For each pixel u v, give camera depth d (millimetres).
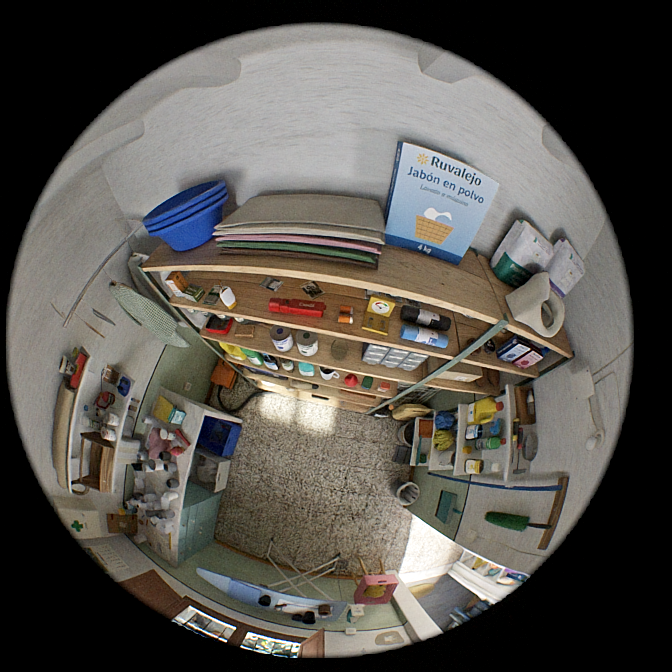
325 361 924
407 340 605
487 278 435
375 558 1093
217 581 429
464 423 905
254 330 1009
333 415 2007
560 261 224
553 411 350
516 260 339
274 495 1556
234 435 1763
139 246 817
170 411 1114
